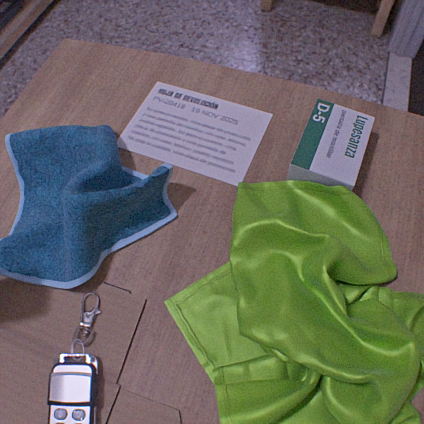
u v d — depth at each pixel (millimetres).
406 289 352
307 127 395
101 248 357
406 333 299
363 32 1637
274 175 405
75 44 500
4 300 344
